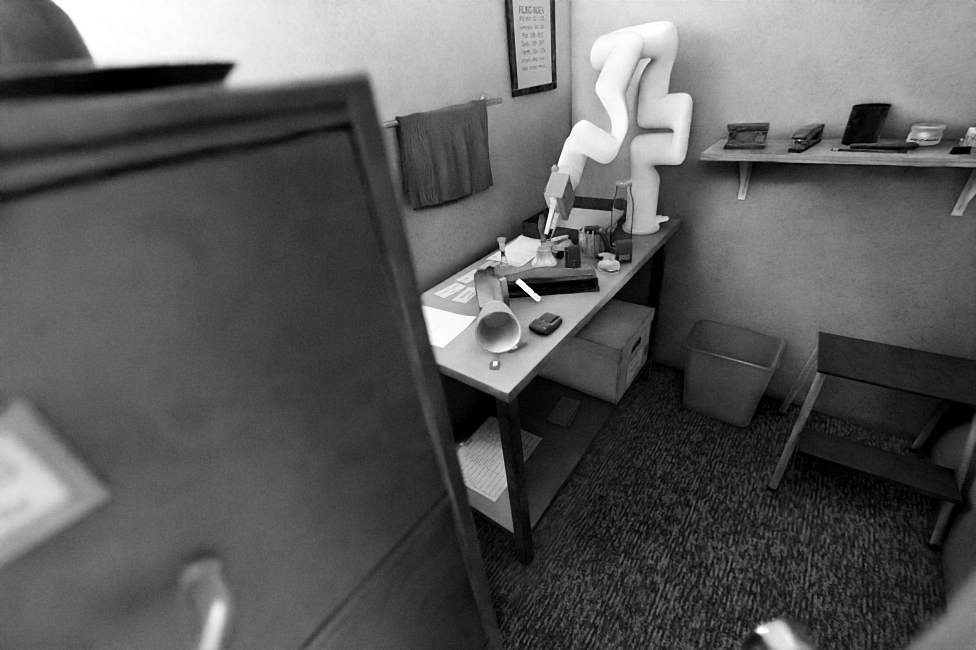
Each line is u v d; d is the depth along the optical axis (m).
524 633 1.119
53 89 0.159
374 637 0.345
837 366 1.223
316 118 0.199
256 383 0.209
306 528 0.259
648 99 1.243
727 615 1.106
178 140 0.159
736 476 1.452
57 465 0.152
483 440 1.502
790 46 1.196
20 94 0.157
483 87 1.243
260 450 0.220
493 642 0.564
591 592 1.187
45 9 0.291
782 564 1.197
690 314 1.786
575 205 1.723
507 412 0.907
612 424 1.713
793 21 1.168
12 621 0.158
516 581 1.234
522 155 1.483
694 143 1.462
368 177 0.230
